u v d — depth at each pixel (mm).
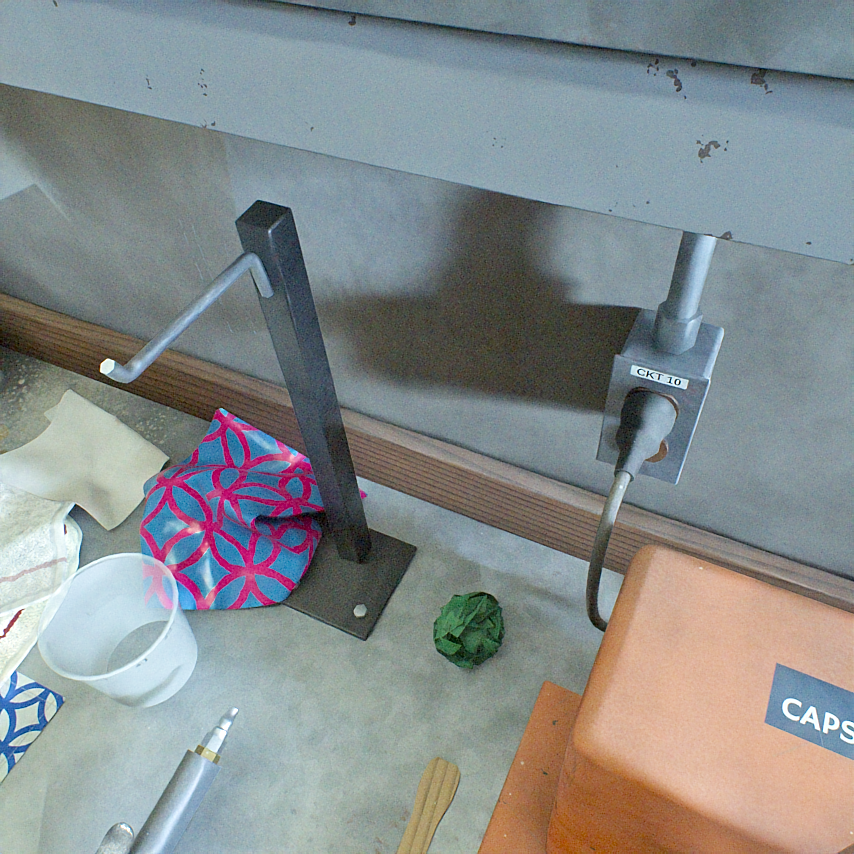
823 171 190
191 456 787
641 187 215
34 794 588
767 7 166
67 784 590
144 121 579
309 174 541
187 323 381
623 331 516
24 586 671
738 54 175
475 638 615
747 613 365
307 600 668
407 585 677
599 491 661
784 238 207
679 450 498
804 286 433
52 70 290
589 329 529
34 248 794
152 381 807
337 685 623
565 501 627
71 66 284
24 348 893
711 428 546
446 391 655
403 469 706
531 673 618
